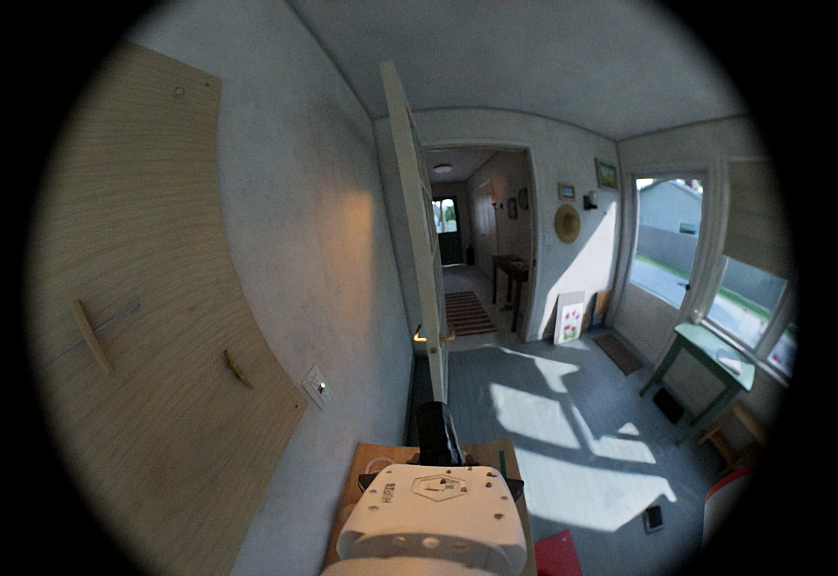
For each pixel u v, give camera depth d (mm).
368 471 364
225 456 89
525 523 133
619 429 479
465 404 1284
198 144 73
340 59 322
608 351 1149
